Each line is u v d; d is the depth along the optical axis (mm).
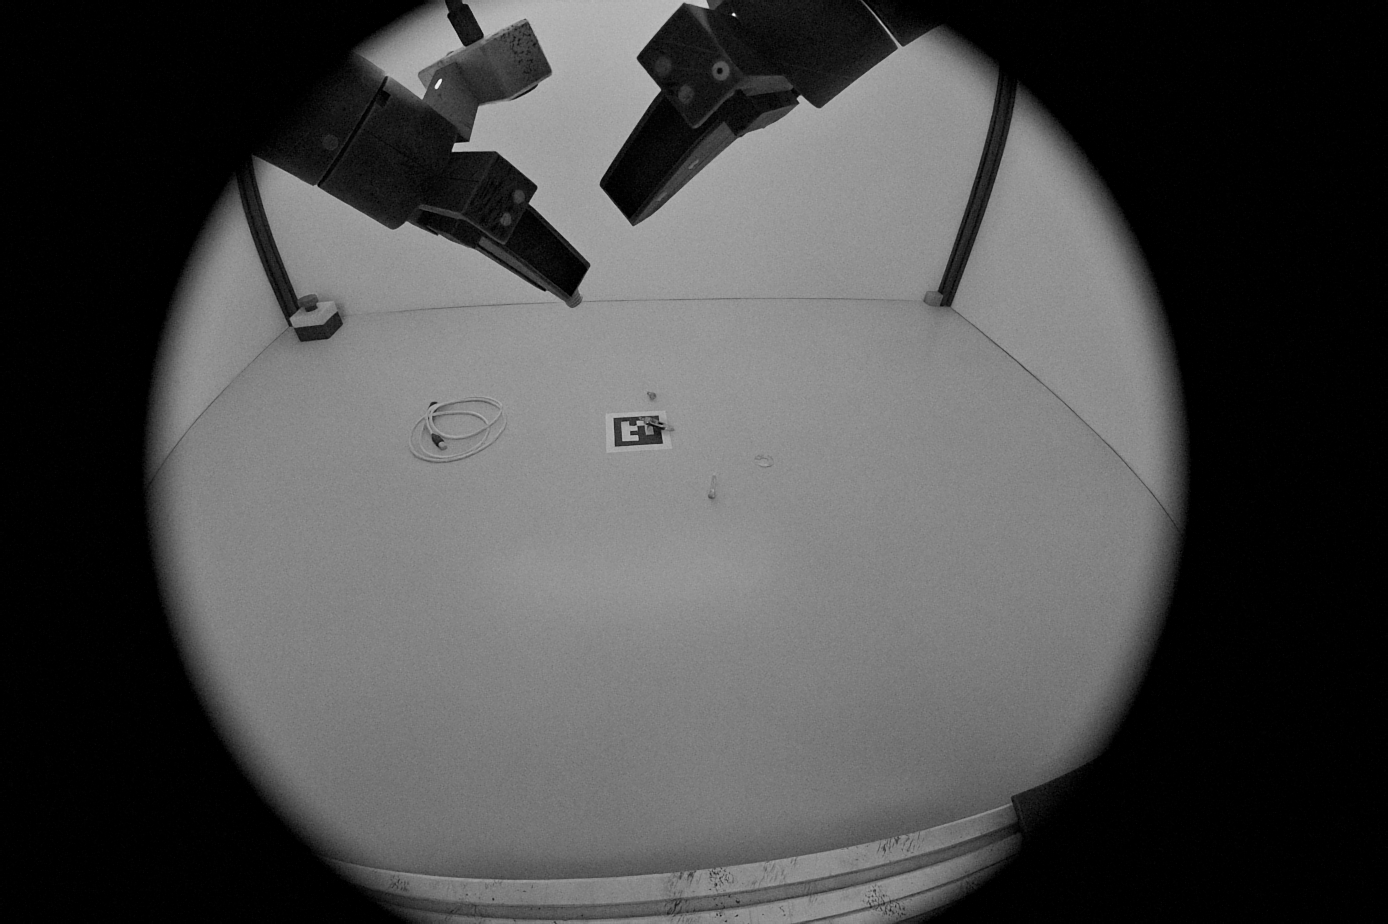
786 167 824
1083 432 665
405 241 850
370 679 374
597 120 748
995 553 488
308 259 844
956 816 300
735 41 118
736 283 976
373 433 630
